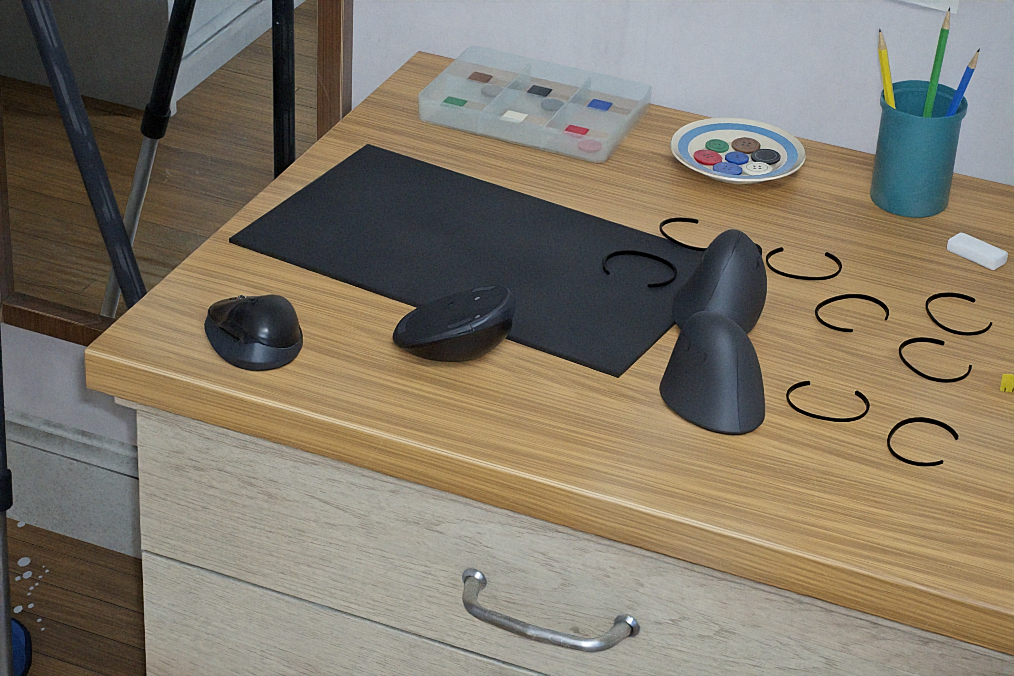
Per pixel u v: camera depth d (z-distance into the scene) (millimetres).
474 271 2013
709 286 1929
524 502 1785
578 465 1786
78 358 2797
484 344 1876
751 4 2243
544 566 1857
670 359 1866
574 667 1895
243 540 1971
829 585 1711
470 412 1839
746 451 1812
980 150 2222
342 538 1927
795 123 2284
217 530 1978
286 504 1934
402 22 2404
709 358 1824
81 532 2911
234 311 1887
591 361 1902
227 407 1857
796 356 1931
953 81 2200
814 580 1714
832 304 2003
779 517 1742
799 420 1852
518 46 2364
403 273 2004
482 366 1895
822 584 1713
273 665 2027
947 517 1752
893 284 2037
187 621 2043
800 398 1878
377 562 1924
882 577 1690
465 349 1874
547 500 1776
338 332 1928
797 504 1757
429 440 1804
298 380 1865
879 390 1894
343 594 1956
